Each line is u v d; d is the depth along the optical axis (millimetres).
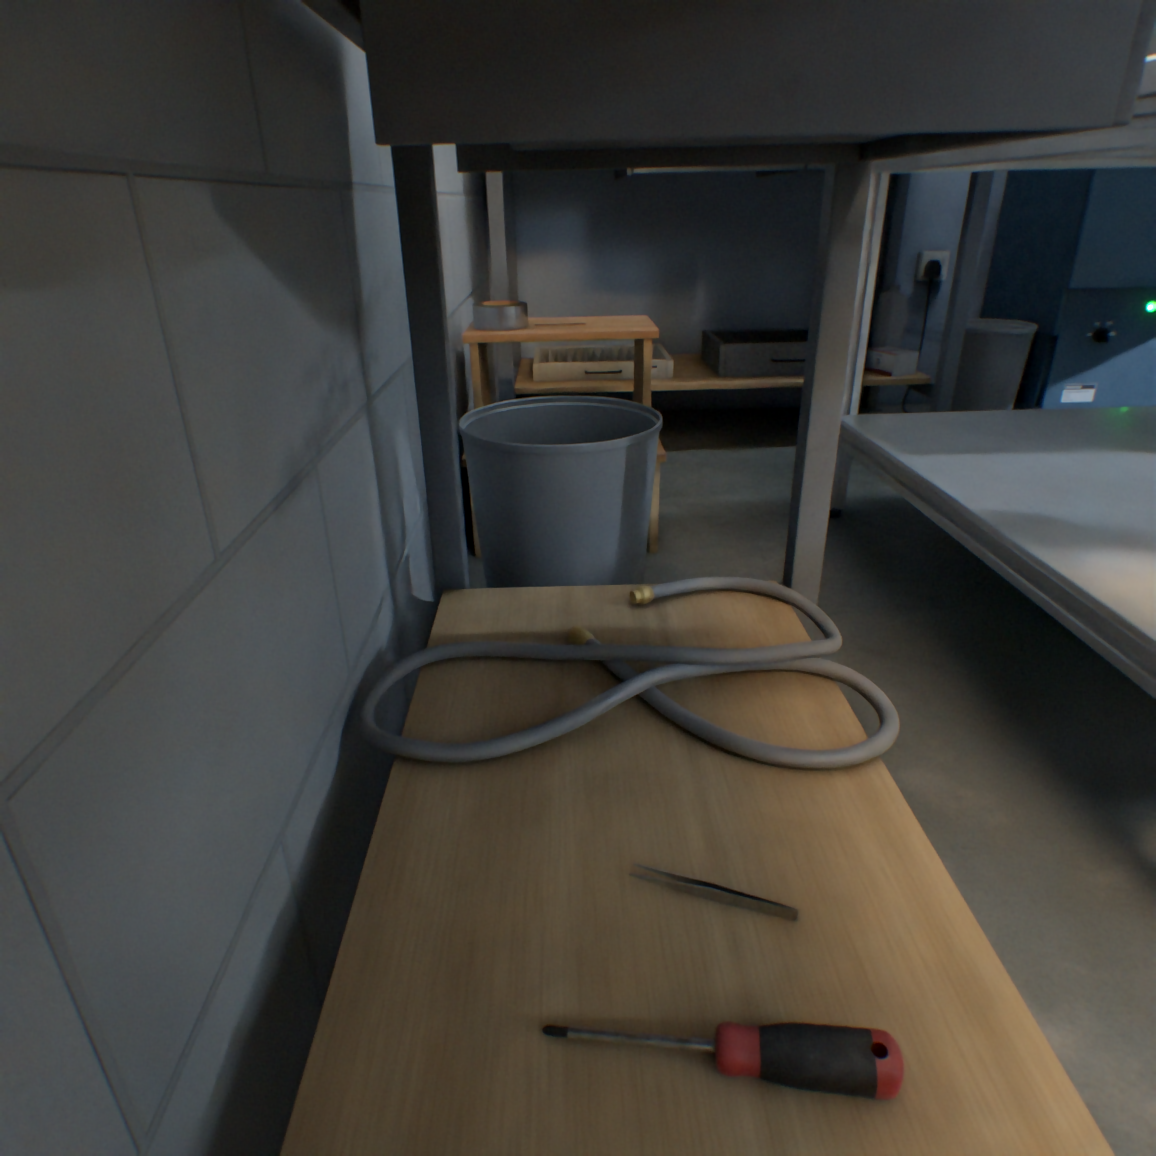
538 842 630
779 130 450
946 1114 437
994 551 1132
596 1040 473
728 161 829
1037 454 1415
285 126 658
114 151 401
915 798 958
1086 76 441
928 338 2685
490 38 429
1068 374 2238
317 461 720
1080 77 442
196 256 489
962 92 444
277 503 616
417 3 422
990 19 429
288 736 627
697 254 2560
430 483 990
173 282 459
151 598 425
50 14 352
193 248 485
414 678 1149
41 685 334
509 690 829
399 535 1071
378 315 981
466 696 820
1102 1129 615
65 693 350
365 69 947
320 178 753
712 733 731
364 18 424
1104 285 2121
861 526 1755
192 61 491
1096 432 1536
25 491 328
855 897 574
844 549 1642
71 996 349
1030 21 430
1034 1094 445
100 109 389
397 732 1026
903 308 2642
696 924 555
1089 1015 700
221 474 517
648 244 2545
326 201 770
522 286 2592
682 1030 484
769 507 1875
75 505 361
